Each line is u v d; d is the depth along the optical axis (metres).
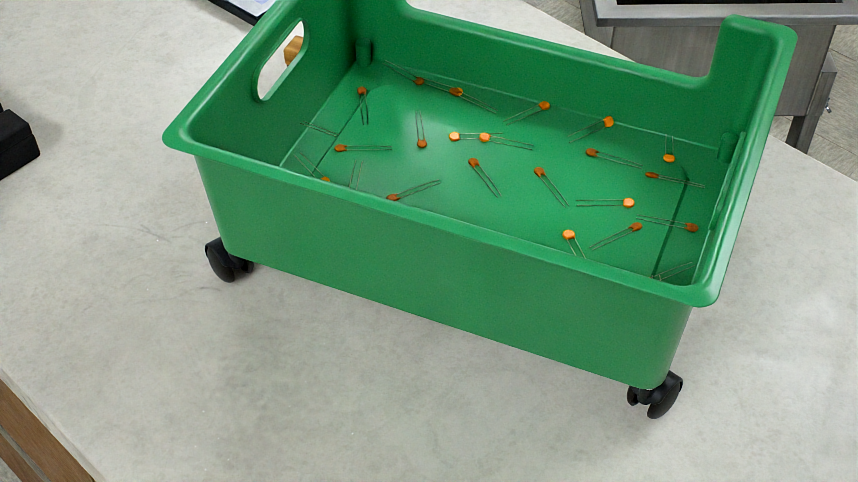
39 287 0.909
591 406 0.827
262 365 0.854
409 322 0.882
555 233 0.880
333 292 0.904
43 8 1.170
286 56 1.089
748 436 0.809
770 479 0.785
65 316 0.888
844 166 2.464
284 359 0.858
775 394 0.834
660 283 0.683
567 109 0.984
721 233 0.712
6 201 0.976
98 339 0.872
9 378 0.856
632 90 0.944
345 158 0.940
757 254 0.929
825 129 2.548
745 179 0.745
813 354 0.859
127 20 1.155
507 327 0.792
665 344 0.736
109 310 0.892
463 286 0.776
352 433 0.812
